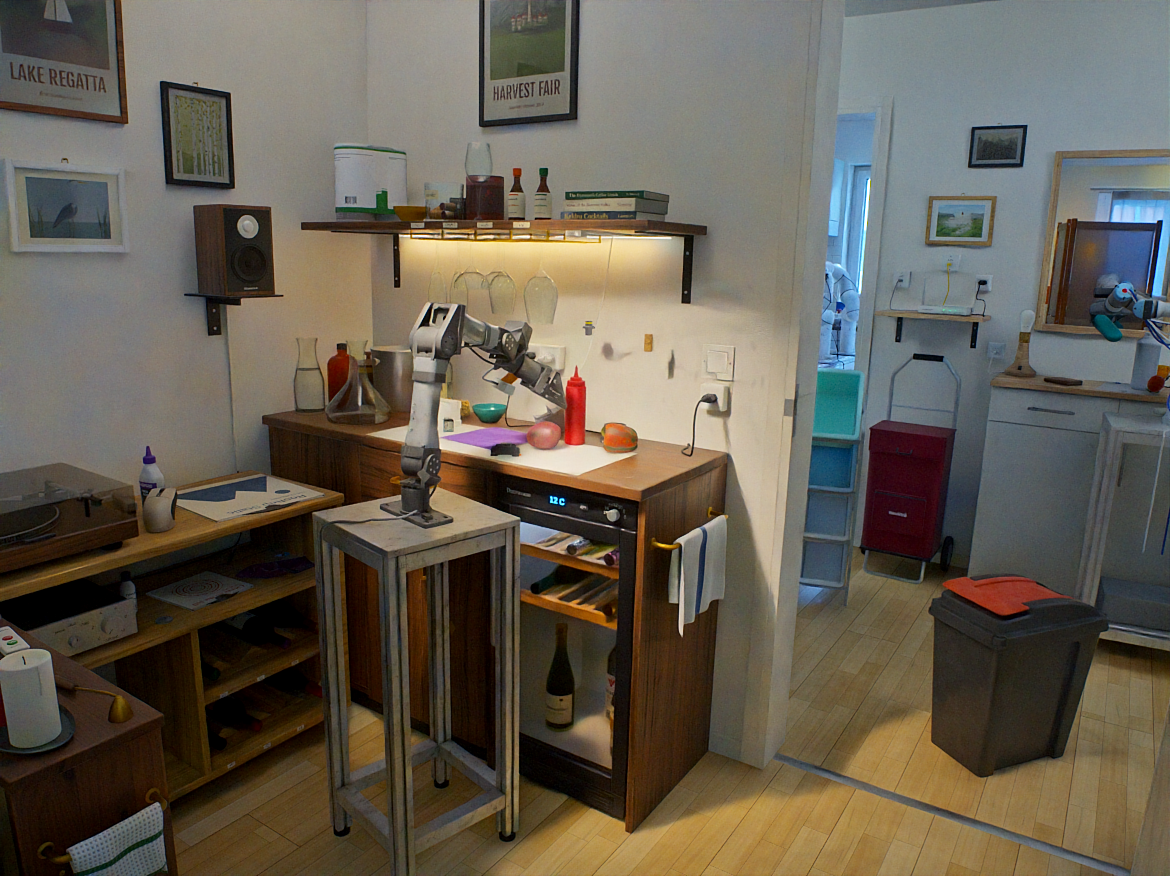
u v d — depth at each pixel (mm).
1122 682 2797
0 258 1874
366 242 2783
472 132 2486
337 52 2573
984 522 3450
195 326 2311
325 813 2059
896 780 2247
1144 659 2966
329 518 1782
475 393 2652
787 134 1961
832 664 2905
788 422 2082
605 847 1969
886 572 3788
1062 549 3300
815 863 1926
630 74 2172
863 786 2215
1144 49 3152
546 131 2343
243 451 2499
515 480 2039
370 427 2376
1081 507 3238
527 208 2423
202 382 2353
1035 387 3249
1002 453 3367
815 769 2289
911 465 3574
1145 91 3175
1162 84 3140
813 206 1991
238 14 2277
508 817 1959
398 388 2584
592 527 1934
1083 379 3445
